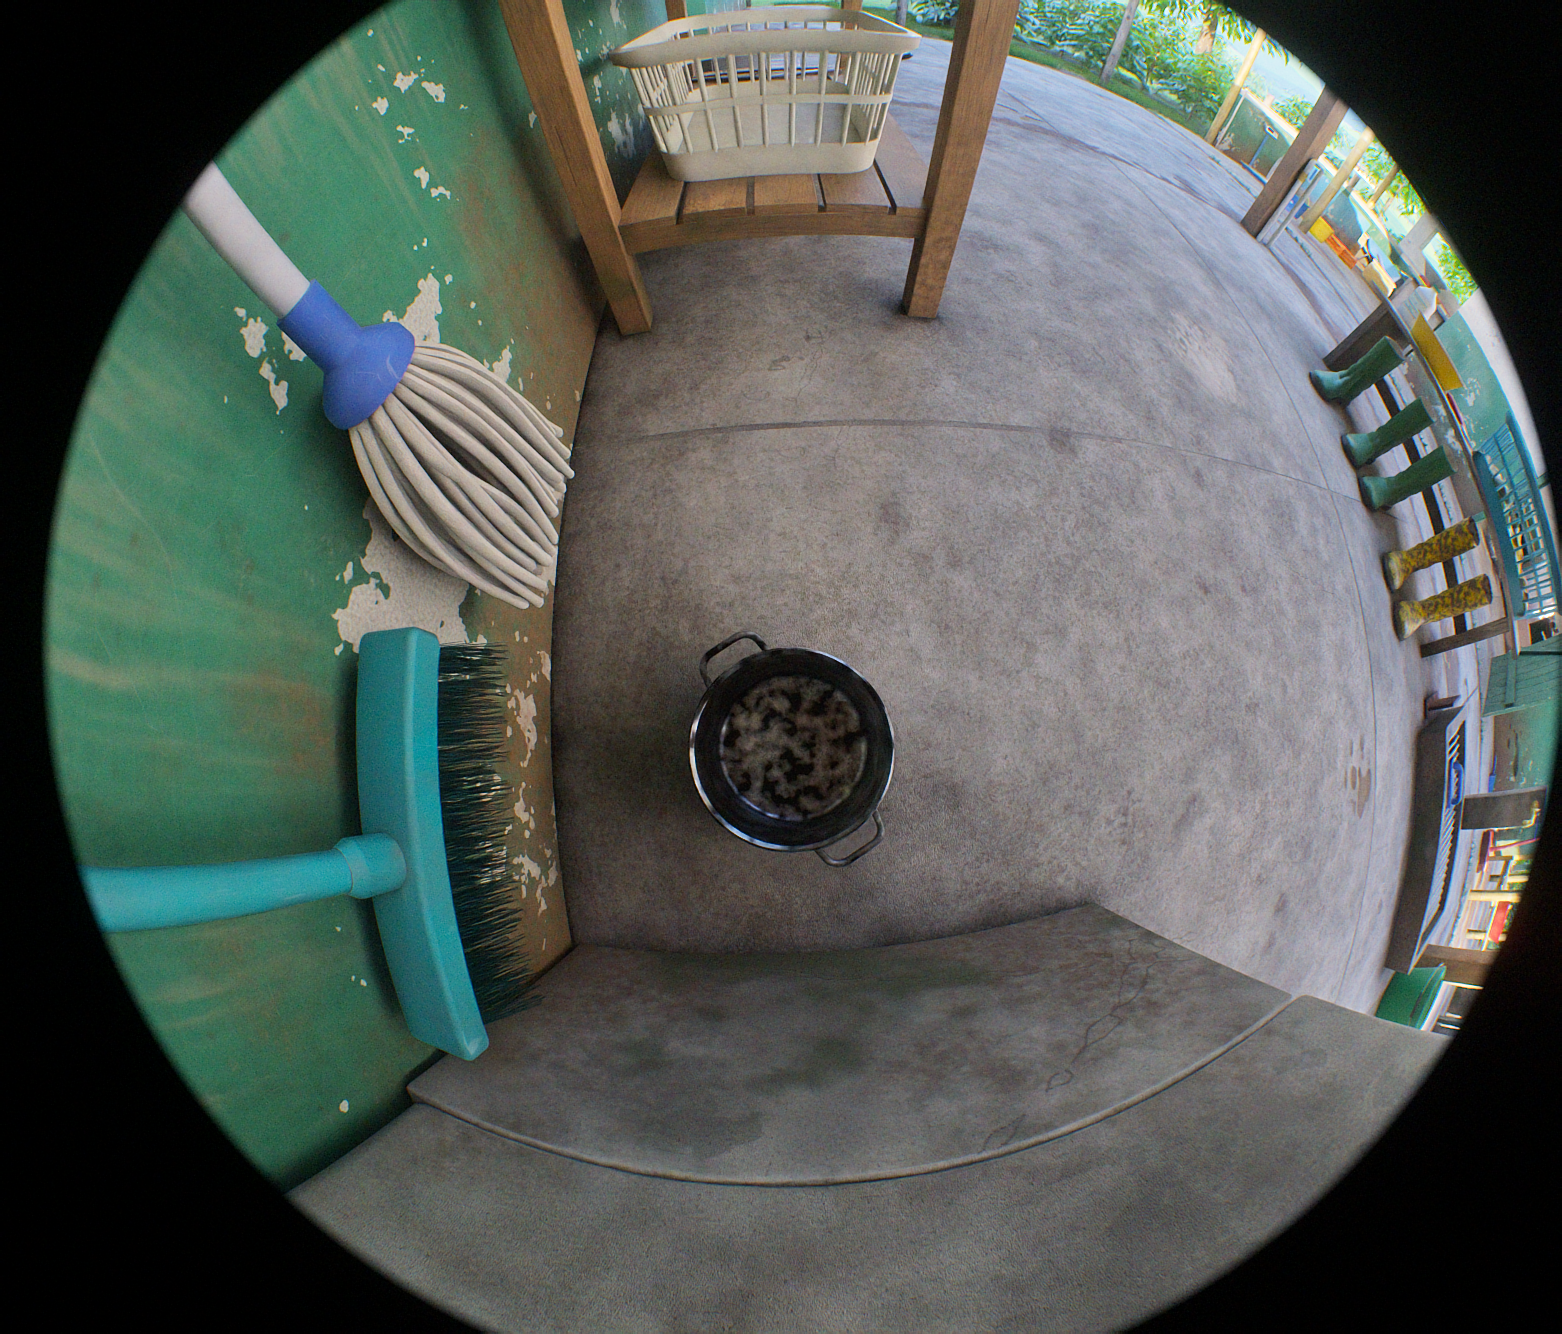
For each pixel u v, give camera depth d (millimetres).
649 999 373
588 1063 250
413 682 208
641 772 542
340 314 122
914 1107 208
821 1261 82
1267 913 479
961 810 534
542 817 497
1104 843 521
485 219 299
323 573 208
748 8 2395
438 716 262
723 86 523
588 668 565
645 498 608
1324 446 676
